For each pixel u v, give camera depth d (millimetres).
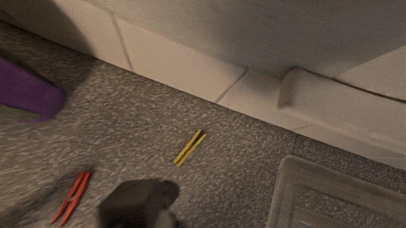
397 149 227
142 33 236
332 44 174
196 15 189
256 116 386
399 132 215
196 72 286
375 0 138
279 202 378
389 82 222
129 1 201
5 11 311
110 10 223
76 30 283
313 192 397
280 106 213
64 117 338
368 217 409
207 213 356
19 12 297
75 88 347
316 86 208
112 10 223
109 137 345
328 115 206
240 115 394
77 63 354
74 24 269
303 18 158
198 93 363
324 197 400
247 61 233
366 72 220
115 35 260
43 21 294
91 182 331
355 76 218
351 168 419
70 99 344
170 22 210
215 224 356
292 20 162
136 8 207
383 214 412
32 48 346
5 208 311
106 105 352
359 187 412
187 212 350
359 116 211
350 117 209
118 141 347
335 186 404
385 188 421
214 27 196
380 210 412
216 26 194
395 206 418
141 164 348
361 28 155
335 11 147
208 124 380
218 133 381
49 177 323
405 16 146
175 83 352
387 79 223
